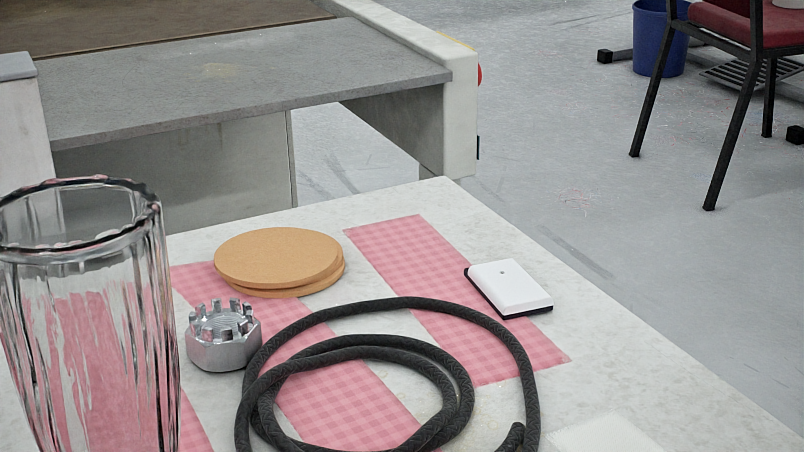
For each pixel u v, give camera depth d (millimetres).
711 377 655
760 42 2525
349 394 644
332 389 649
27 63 802
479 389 648
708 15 2767
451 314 727
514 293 732
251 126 1742
